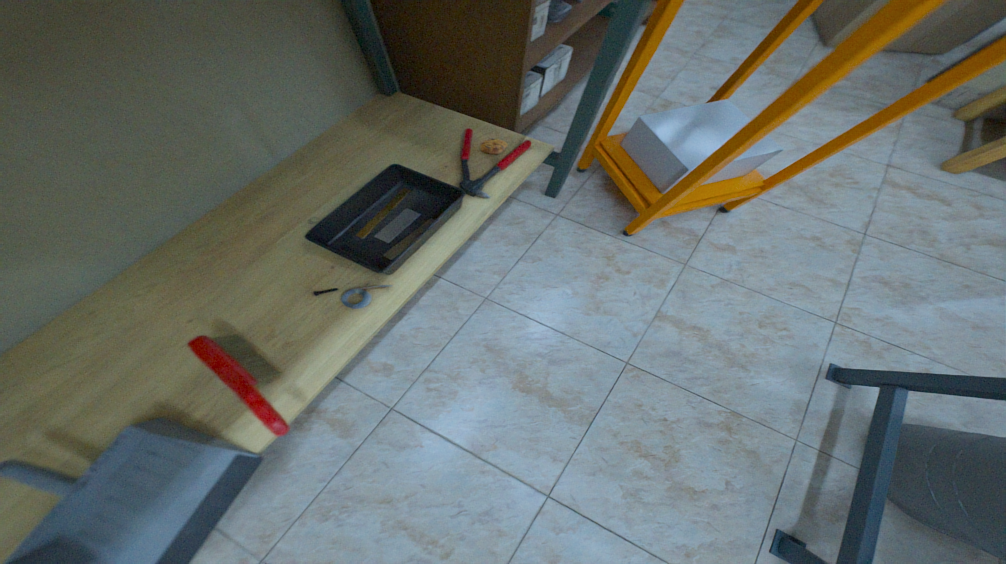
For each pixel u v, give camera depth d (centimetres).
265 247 60.1
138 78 45.3
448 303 74.7
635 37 121.2
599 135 75.5
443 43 66.2
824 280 78.0
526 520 57.2
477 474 60.1
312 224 62.4
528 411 64.9
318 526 56.6
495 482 59.6
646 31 51.9
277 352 51.8
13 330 52.4
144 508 42.5
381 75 72.5
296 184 66.7
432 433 63.1
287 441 62.3
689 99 106.2
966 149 97.3
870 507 49.5
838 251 81.6
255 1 50.3
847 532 49.8
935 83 44.9
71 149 44.5
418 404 65.3
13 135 39.7
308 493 58.7
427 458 61.2
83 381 49.6
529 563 54.6
